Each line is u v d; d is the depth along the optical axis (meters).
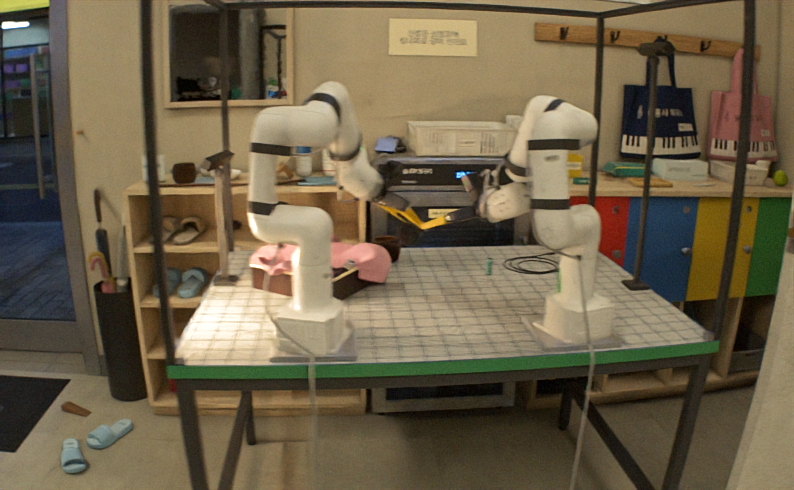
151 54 1.035
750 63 1.127
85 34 2.203
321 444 2.139
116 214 2.394
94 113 2.285
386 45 2.312
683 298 2.226
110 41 2.220
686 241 2.166
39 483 1.776
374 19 2.284
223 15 1.768
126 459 1.975
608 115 2.444
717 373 2.412
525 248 2.016
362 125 2.383
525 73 2.377
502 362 1.239
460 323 1.413
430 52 2.327
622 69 2.399
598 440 2.130
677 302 2.274
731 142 2.407
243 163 2.385
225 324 1.392
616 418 2.271
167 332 1.168
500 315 1.459
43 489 1.748
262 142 1.217
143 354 2.191
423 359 1.234
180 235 2.215
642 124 2.391
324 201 2.425
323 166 2.298
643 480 1.557
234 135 2.354
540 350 1.268
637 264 1.619
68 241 2.393
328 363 1.214
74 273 2.429
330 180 2.161
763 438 1.234
